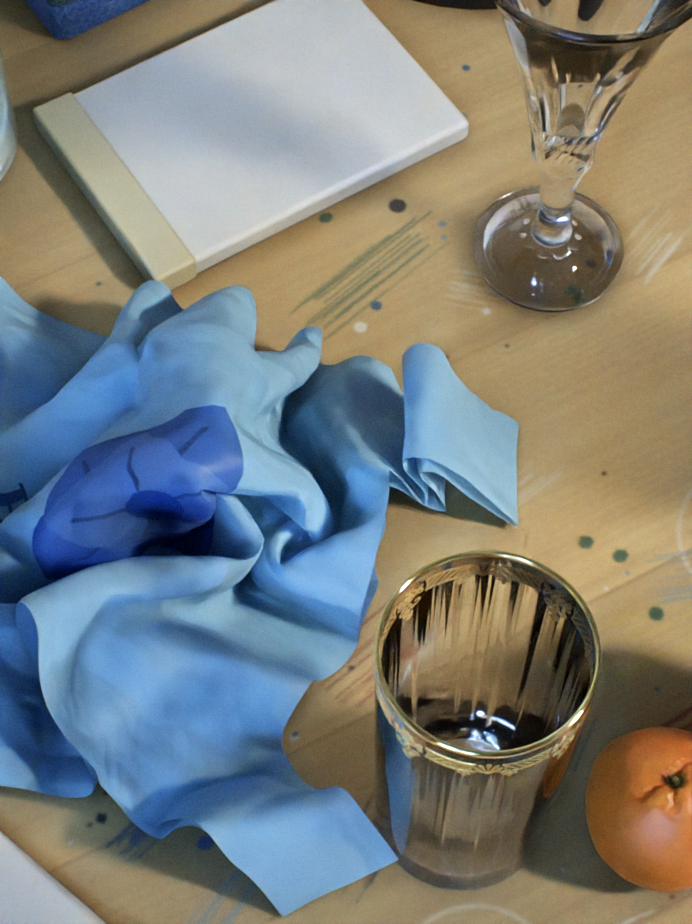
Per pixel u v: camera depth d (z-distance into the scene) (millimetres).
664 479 801
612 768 696
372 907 712
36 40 913
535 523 790
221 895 714
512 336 834
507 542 786
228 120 874
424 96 882
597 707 752
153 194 854
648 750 693
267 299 842
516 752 583
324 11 907
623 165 879
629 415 815
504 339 833
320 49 895
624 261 853
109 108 877
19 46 911
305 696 753
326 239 857
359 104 879
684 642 765
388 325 836
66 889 710
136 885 715
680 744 696
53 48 910
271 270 849
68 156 862
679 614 771
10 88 898
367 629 767
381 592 775
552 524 790
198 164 862
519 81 903
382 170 865
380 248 855
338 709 750
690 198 871
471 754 583
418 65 892
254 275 848
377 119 875
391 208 866
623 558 783
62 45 911
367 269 850
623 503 795
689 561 783
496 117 892
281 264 851
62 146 865
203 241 842
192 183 857
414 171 876
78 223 860
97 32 915
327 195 856
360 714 749
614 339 834
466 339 833
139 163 862
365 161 863
